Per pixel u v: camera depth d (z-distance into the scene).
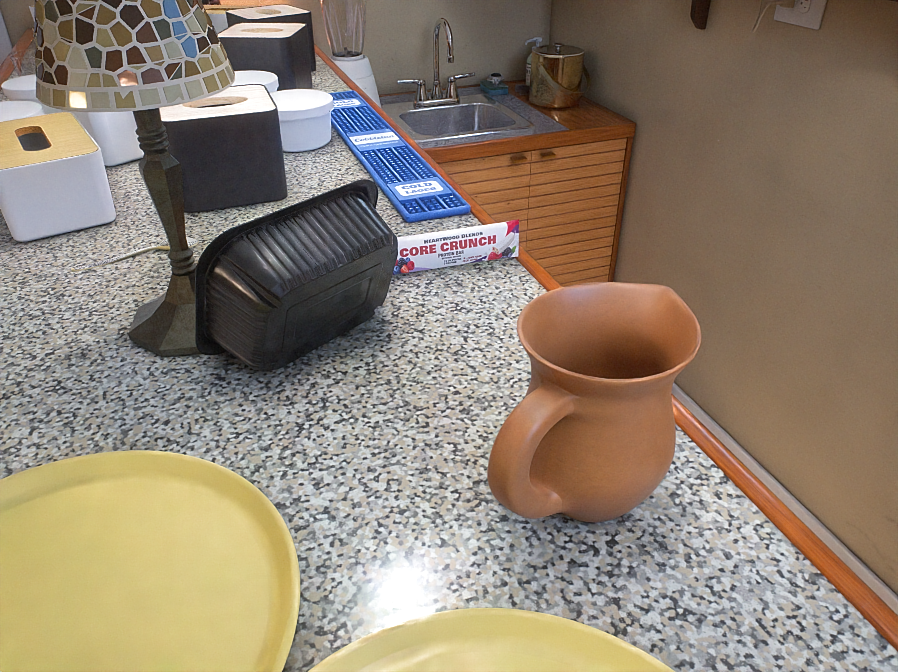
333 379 0.598
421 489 0.491
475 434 0.538
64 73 0.489
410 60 2.354
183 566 0.426
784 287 1.663
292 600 0.391
